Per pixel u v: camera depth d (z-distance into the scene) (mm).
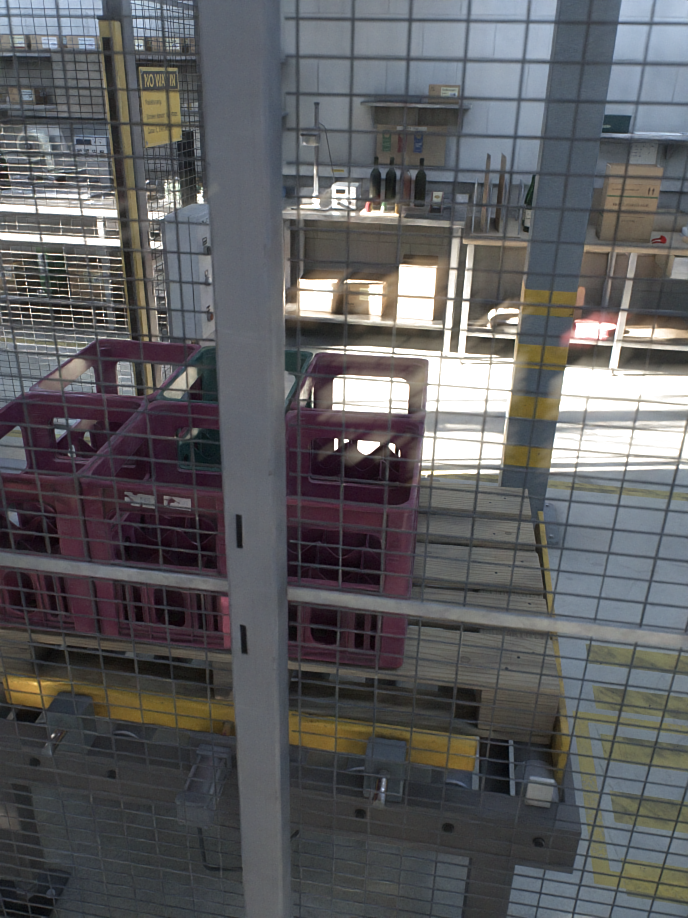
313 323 5812
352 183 5034
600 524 3286
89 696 1501
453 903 1772
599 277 743
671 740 2222
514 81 5025
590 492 3538
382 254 5637
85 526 1476
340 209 5032
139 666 1685
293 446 1743
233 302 784
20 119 771
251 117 706
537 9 4836
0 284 5616
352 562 1646
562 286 2758
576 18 2408
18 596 1638
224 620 1507
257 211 741
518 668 1523
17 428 4031
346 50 5111
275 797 1081
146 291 2462
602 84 2472
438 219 4765
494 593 1780
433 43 5010
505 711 1515
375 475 2009
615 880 1830
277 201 768
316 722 1454
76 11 5284
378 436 1719
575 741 2211
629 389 4717
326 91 5236
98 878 1809
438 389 822
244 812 1104
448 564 1841
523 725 1524
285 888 1196
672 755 2173
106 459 1515
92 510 1437
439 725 1554
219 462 2050
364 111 5250
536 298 2790
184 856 1864
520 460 3067
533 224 2688
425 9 4937
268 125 711
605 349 5400
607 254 5384
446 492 2157
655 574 2964
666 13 4734
